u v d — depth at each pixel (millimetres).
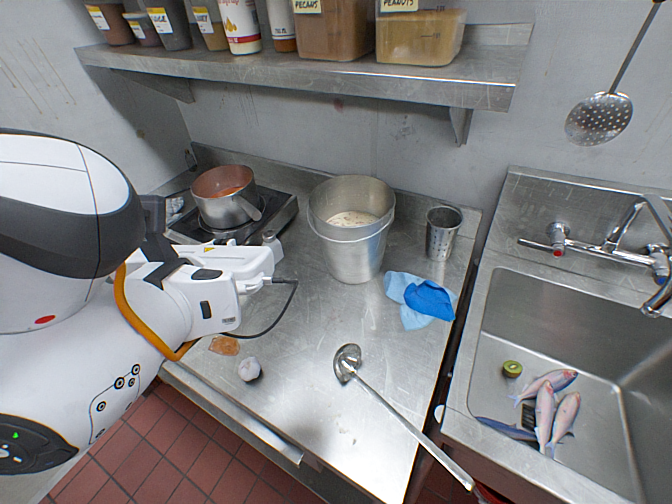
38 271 187
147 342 257
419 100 548
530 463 546
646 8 564
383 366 692
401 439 584
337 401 642
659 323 761
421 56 560
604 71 632
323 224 733
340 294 850
